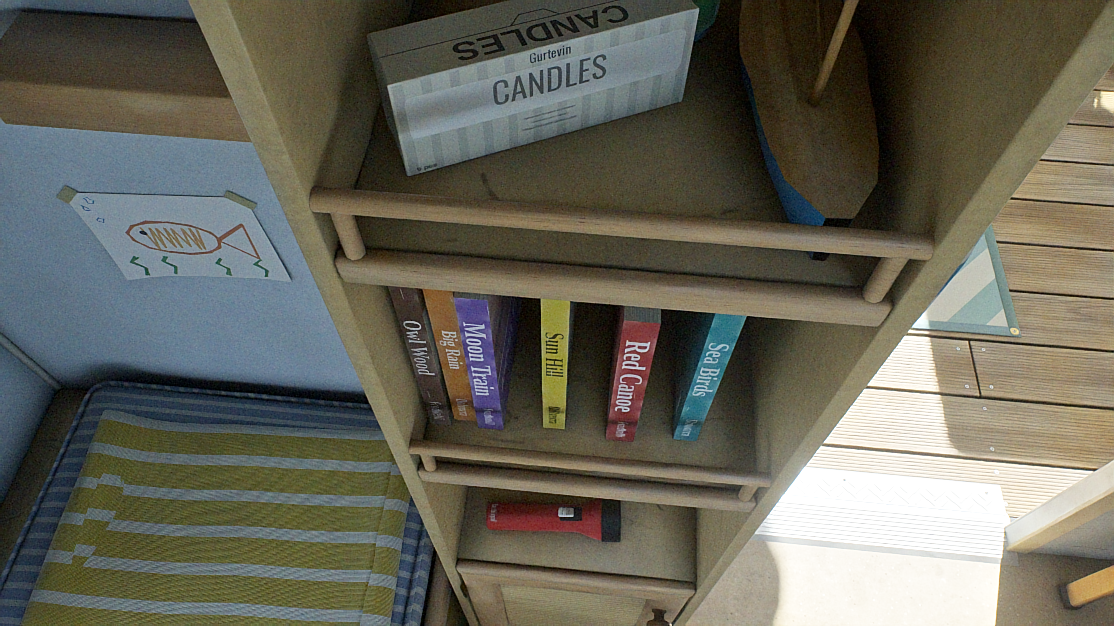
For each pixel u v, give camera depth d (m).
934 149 0.354
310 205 0.361
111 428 1.098
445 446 0.613
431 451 0.612
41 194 0.841
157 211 0.844
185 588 1.005
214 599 0.998
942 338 1.784
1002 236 1.929
